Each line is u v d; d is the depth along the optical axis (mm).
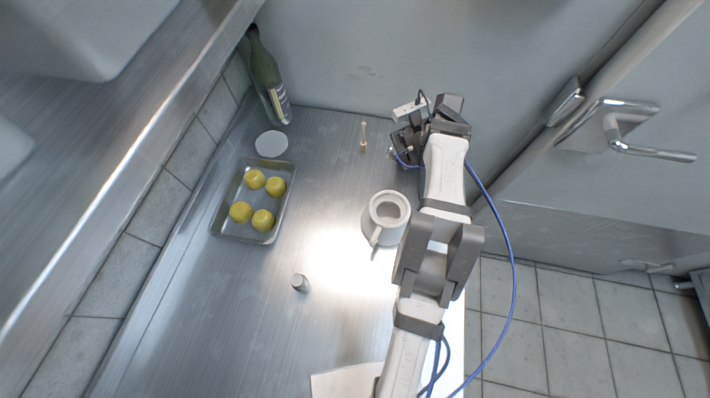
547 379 1249
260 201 718
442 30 590
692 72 490
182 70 250
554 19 528
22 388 391
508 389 1233
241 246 664
